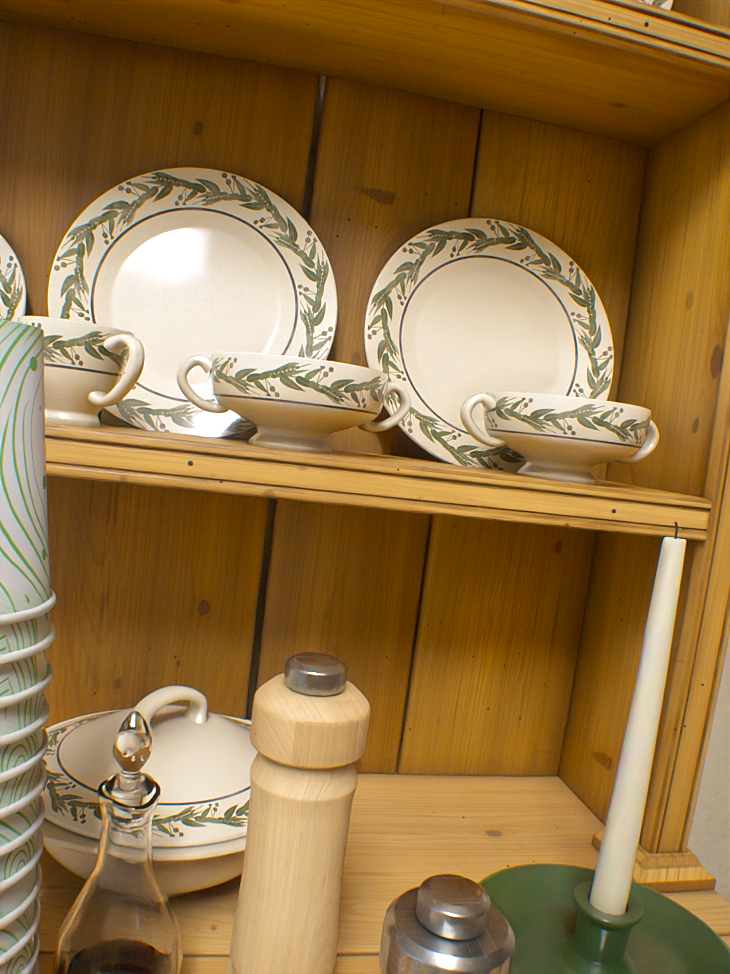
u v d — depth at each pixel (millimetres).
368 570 642
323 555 634
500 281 631
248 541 621
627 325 662
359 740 342
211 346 576
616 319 660
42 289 570
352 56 553
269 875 340
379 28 507
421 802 620
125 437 431
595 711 647
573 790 667
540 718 688
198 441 441
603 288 654
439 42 516
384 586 646
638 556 609
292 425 469
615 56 502
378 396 475
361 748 345
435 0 446
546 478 514
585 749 656
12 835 275
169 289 573
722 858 795
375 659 652
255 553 623
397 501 465
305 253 588
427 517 647
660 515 500
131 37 555
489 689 675
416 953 276
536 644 679
